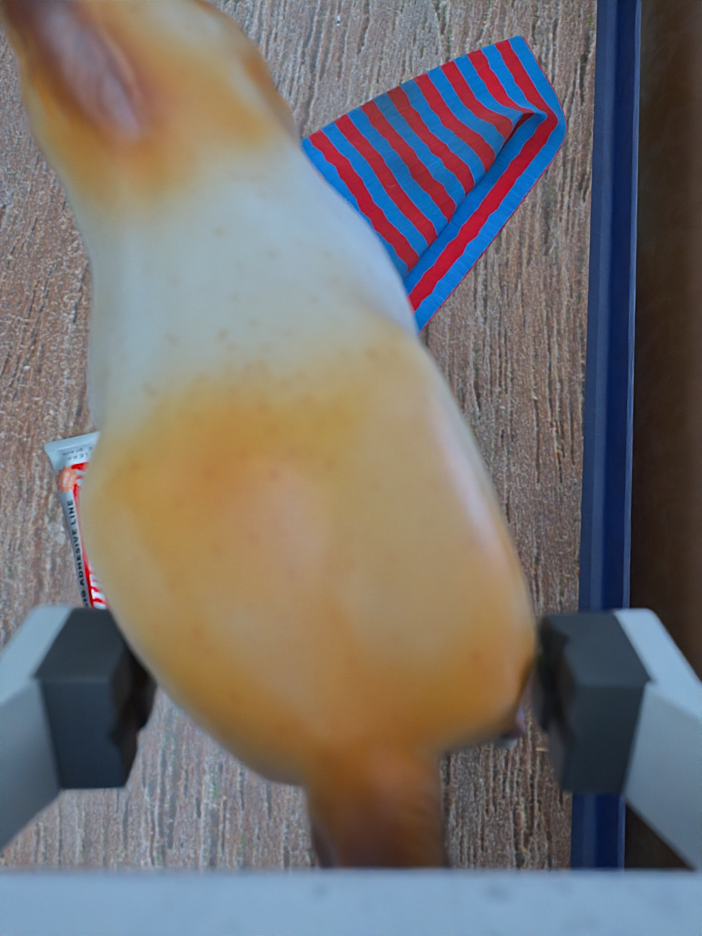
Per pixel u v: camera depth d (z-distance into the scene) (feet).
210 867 1.121
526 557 1.226
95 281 0.351
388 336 0.276
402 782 0.258
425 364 0.277
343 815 0.255
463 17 1.393
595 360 1.299
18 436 1.215
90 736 0.287
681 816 0.275
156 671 0.281
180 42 0.326
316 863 1.130
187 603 0.255
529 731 1.179
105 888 0.169
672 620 1.316
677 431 1.371
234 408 0.256
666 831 0.283
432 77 1.363
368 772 0.254
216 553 0.250
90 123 0.313
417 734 0.259
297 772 0.268
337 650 0.250
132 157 0.312
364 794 0.253
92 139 0.317
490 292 1.302
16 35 0.326
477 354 1.281
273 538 0.247
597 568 1.233
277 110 0.396
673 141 1.477
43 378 1.234
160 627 0.264
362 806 0.253
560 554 1.230
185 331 0.281
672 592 1.325
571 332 1.298
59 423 1.223
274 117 0.363
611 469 1.237
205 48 0.334
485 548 0.267
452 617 0.257
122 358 0.296
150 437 0.262
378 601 0.248
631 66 1.315
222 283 0.287
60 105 0.314
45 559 1.184
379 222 1.289
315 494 0.247
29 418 1.221
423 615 0.253
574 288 1.312
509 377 1.278
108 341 0.316
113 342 0.309
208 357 0.270
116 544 0.264
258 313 0.277
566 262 1.320
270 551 0.247
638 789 0.292
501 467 1.250
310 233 0.308
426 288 1.293
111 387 0.294
